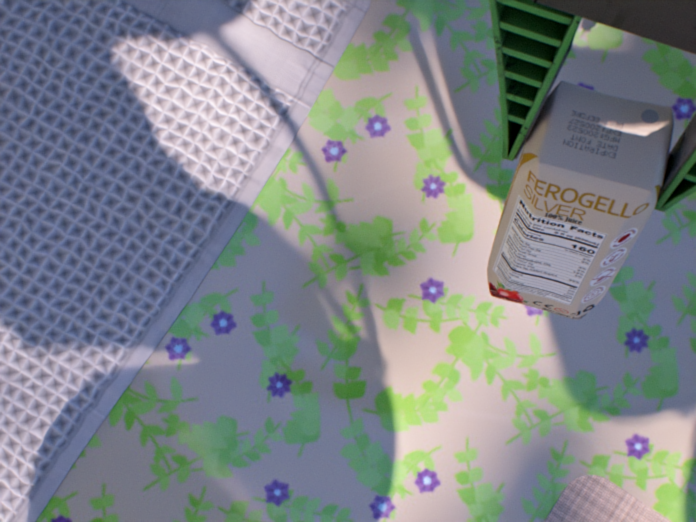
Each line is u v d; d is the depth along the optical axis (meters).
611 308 0.684
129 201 0.681
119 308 0.674
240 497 0.667
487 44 0.699
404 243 0.685
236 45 0.690
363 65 0.696
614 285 0.685
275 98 0.690
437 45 0.698
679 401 0.679
